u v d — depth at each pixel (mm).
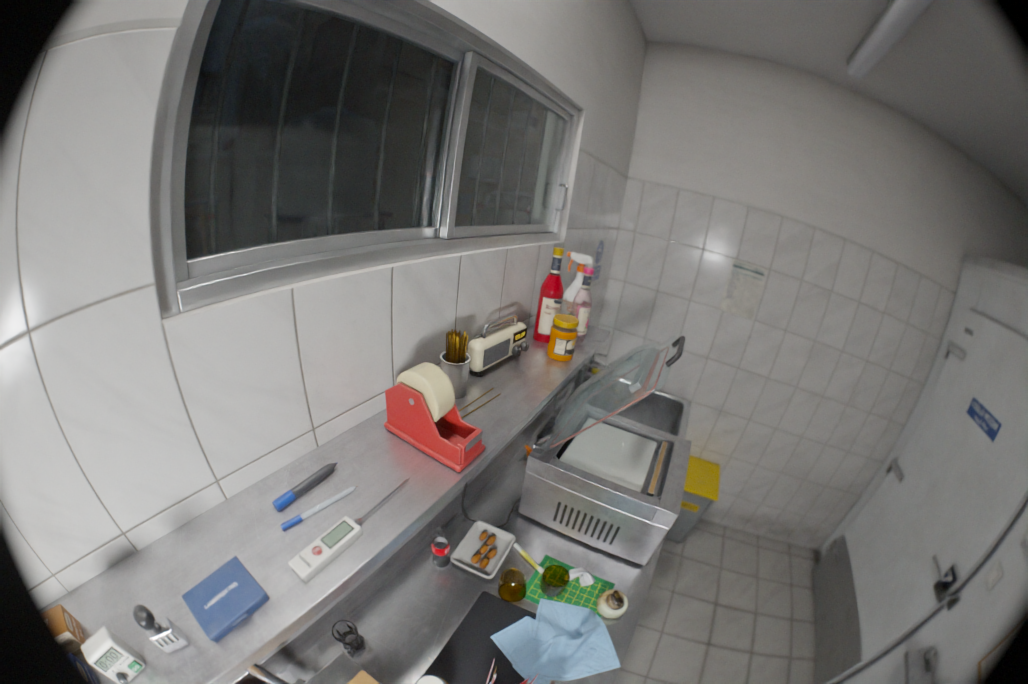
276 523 359
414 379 551
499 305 982
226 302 336
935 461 855
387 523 423
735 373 1845
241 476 382
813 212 1402
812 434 1676
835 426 1589
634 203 1862
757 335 1731
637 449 1118
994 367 552
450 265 736
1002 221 604
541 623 724
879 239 1231
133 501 200
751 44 1148
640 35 1375
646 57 1545
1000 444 406
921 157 921
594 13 894
